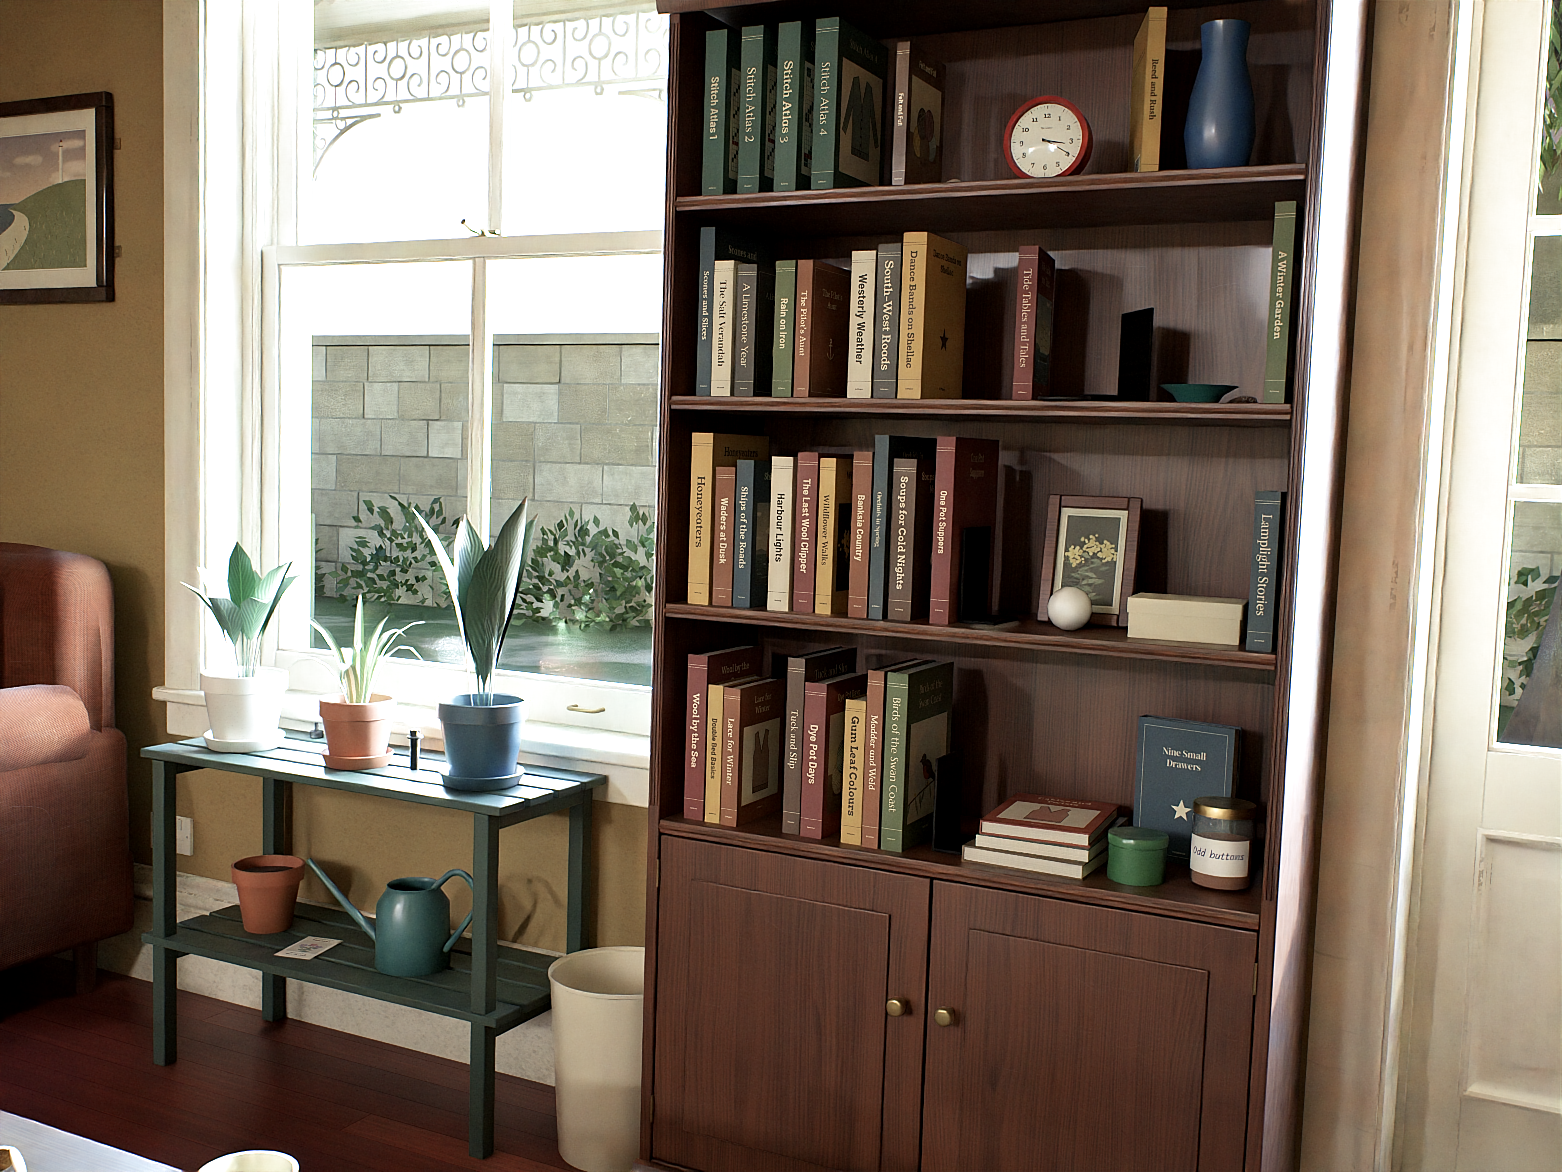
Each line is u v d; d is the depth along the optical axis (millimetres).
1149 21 1967
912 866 2080
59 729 2946
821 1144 2170
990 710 2325
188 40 3011
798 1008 2173
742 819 2248
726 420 2358
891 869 2098
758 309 2180
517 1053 2791
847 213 2155
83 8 3152
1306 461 1822
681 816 2286
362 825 2949
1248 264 2113
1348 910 2121
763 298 2191
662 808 2269
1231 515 2145
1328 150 1806
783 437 2455
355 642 2699
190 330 3059
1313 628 1969
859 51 2153
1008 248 2266
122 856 3111
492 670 2526
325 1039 2939
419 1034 2894
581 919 2665
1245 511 2136
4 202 3281
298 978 2612
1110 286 2201
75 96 3145
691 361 2253
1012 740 2312
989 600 2213
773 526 2174
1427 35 2009
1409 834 2197
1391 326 2050
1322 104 1782
